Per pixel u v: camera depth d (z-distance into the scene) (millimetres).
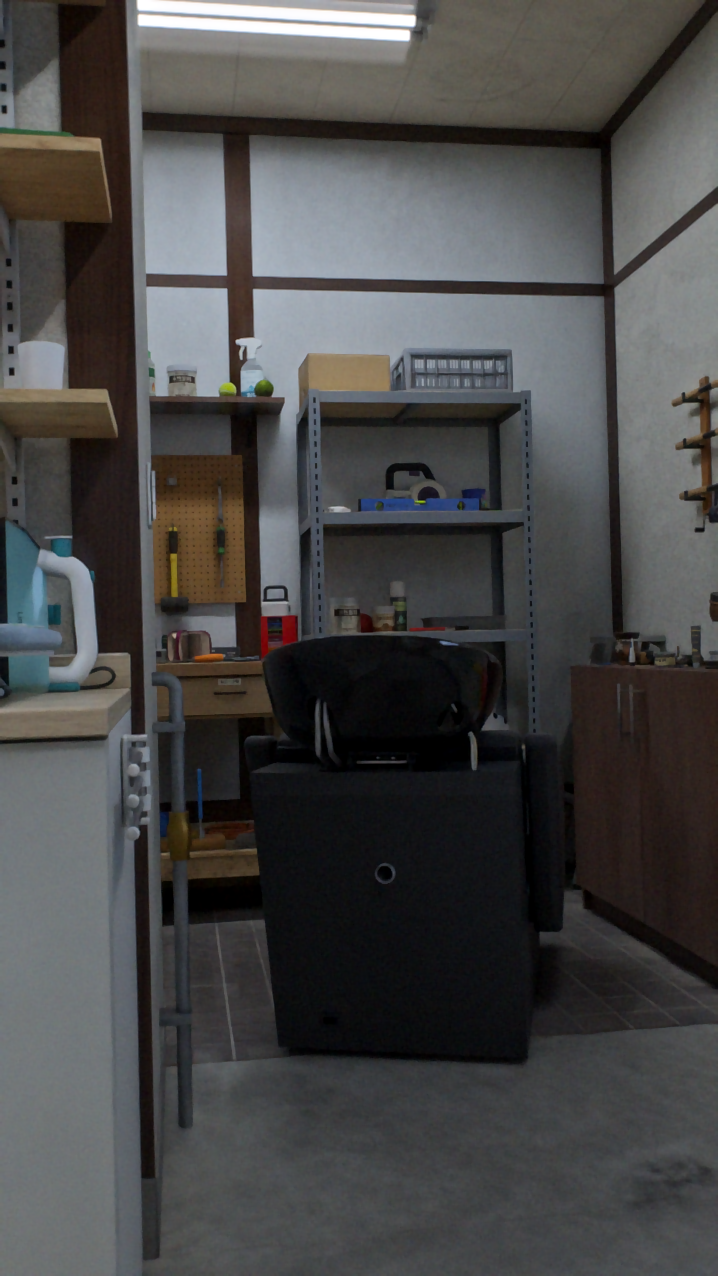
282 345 4401
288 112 4350
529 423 4088
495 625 4250
